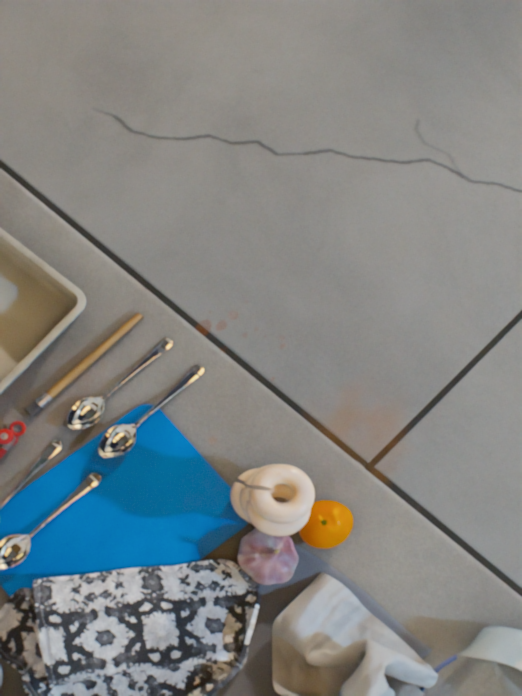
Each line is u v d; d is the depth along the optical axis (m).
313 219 2.143
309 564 1.196
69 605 1.158
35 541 1.195
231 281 2.122
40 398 1.215
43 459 1.211
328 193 2.152
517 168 2.162
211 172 2.159
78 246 1.256
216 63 2.197
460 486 2.058
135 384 1.229
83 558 1.193
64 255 1.254
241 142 2.168
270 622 1.186
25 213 1.262
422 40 2.207
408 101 2.185
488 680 1.177
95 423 1.222
